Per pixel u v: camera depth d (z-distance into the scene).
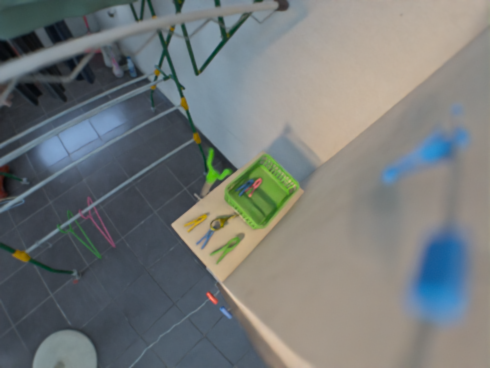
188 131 1.675
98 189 1.292
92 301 1.009
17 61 0.154
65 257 1.063
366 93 0.536
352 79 0.541
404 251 0.104
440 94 0.241
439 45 0.340
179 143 1.605
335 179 0.417
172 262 1.226
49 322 0.898
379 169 0.243
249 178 0.619
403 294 0.083
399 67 0.428
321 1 0.457
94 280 1.059
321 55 0.562
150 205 1.343
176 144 1.594
